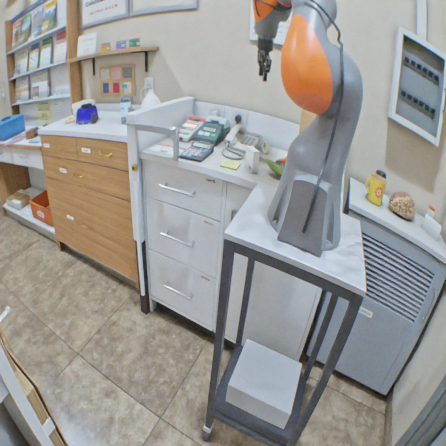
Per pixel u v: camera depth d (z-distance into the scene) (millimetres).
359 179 1271
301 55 493
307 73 501
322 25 466
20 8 1842
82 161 1662
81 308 1877
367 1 762
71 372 1534
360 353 1338
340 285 627
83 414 1366
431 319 1018
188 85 1570
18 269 2170
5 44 2029
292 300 1234
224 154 1265
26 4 1786
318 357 1521
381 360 1270
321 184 606
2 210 2836
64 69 1966
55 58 1899
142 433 1319
